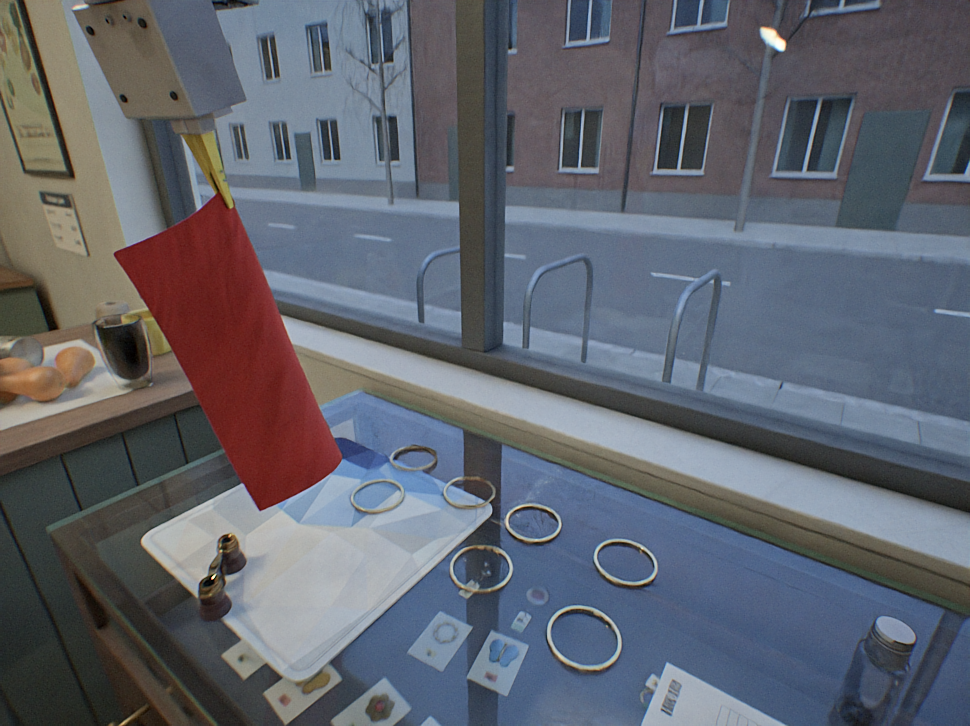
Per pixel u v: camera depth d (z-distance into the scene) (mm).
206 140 431
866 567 595
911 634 385
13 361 1034
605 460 765
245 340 501
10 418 943
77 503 994
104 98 1426
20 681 968
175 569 571
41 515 934
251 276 494
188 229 455
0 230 2315
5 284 2039
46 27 1404
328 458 581
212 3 414
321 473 575
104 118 1436
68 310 2091
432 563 580
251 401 518
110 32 373
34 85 1556
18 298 2096
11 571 917
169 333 475
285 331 534
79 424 923
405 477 735
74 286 1951
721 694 443
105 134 1446
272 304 516
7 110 1759
